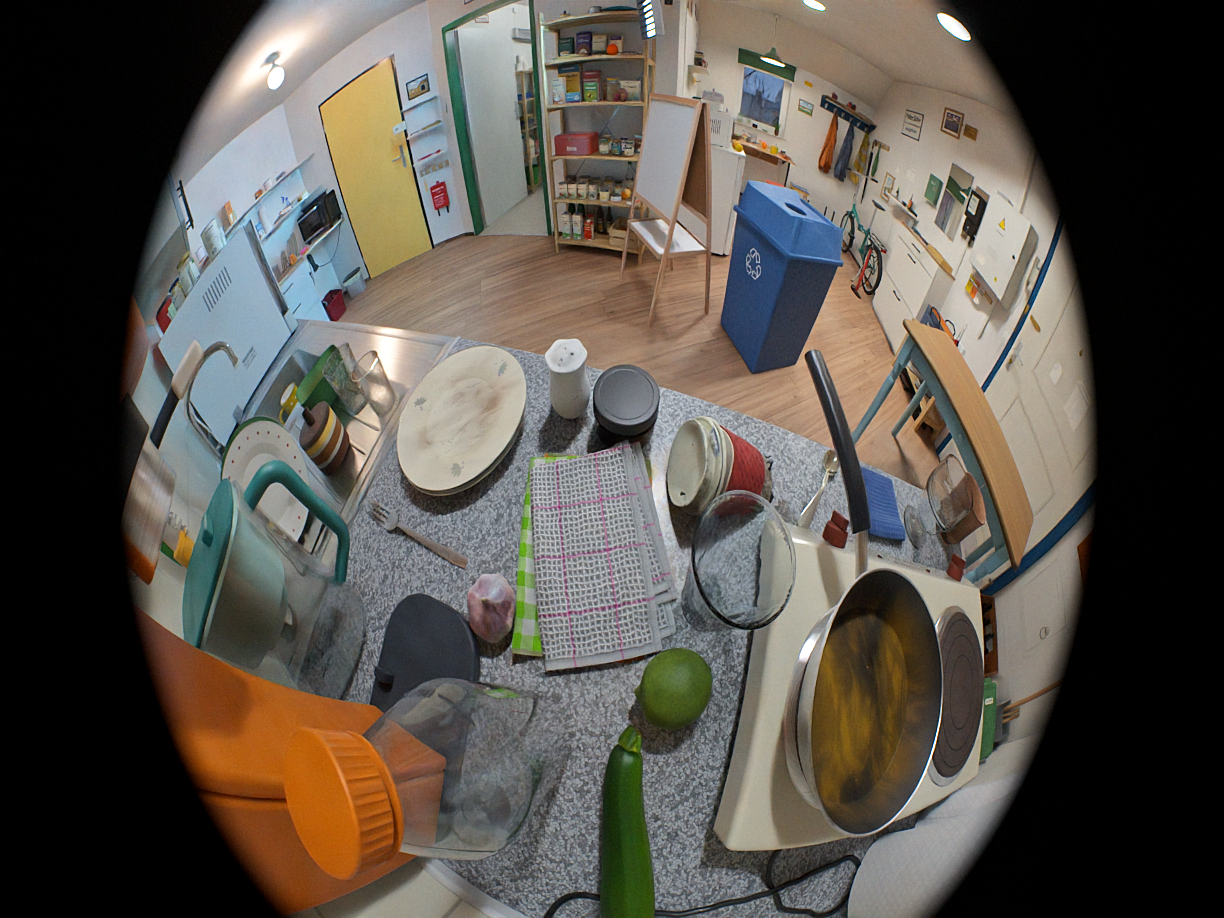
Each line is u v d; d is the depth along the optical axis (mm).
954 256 1050
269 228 1282
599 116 1795
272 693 82
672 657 233
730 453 306
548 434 410
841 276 2602
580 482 352
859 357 1875
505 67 2111
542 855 172
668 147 1328
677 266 2341
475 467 356
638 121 1756
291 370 626
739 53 2200
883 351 1957
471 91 1909
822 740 157
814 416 1565
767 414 1570
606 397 370
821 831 121
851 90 1744
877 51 854
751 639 277
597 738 238
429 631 262
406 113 1727
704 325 1941
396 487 371
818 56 1629
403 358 516
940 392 750
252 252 385
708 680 220
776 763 167
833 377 1739
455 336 1957
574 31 1307
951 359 792
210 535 80
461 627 268
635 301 2067
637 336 1874
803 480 367
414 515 351
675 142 1263
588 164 2119
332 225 1911
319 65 772
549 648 272
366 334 581
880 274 2100
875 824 81
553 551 310
